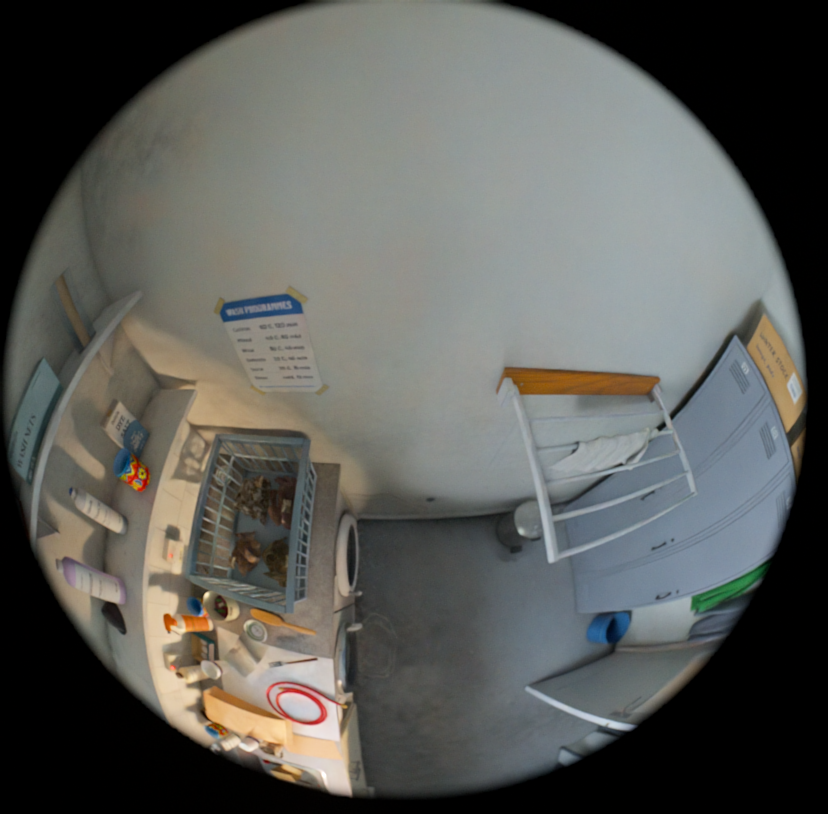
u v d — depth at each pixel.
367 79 0.168
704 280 0.330
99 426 0.360
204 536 0.771
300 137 0.241
